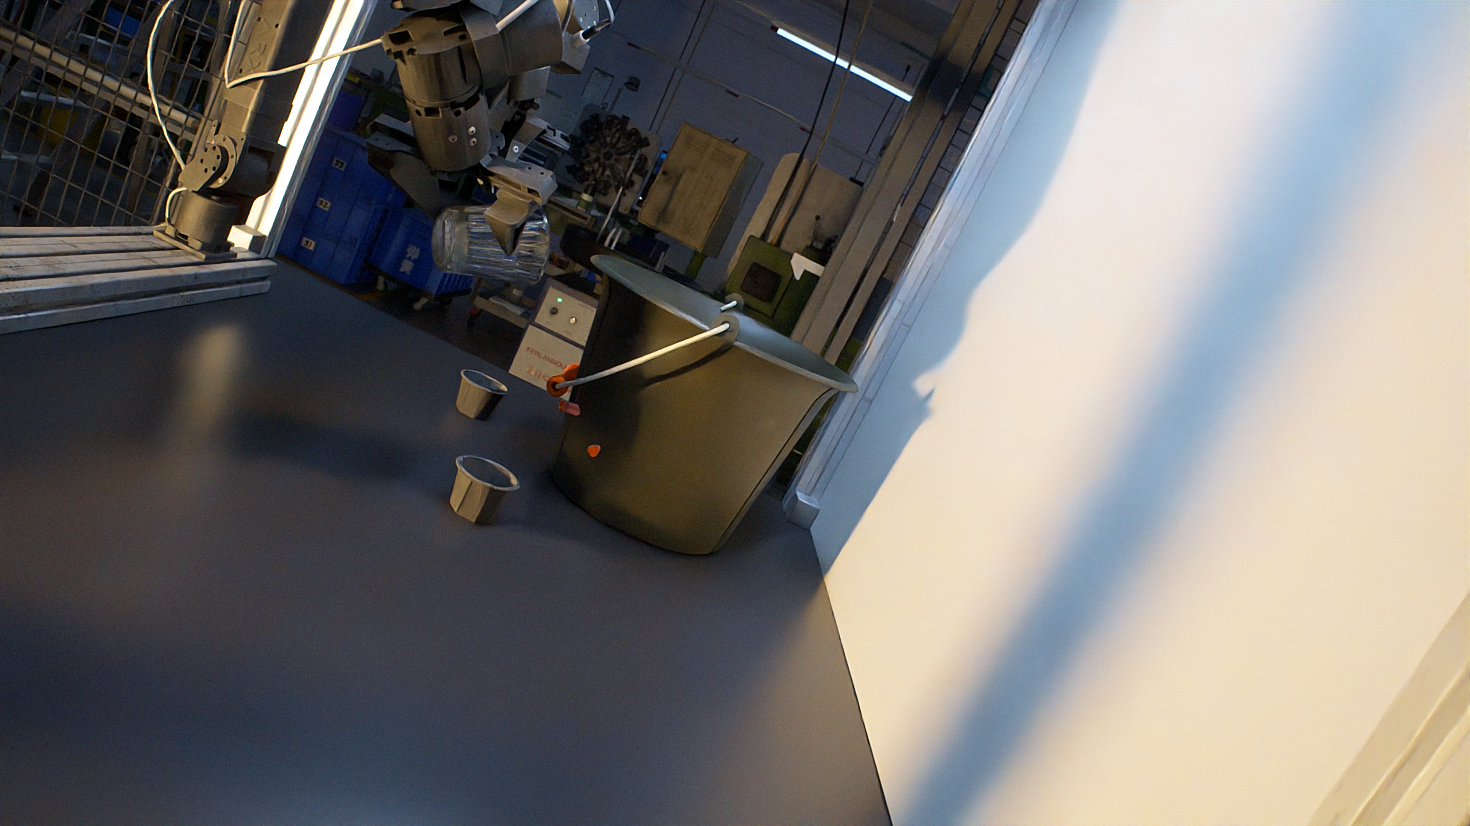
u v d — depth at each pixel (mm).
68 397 590
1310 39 521
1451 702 228
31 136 3993
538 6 576
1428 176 374
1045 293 788
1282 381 419
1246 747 336
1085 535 540
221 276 915
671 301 1061
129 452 568
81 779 326
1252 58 587
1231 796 331
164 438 609
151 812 330
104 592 432
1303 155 480
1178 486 468
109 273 739
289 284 1125
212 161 878
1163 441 502
